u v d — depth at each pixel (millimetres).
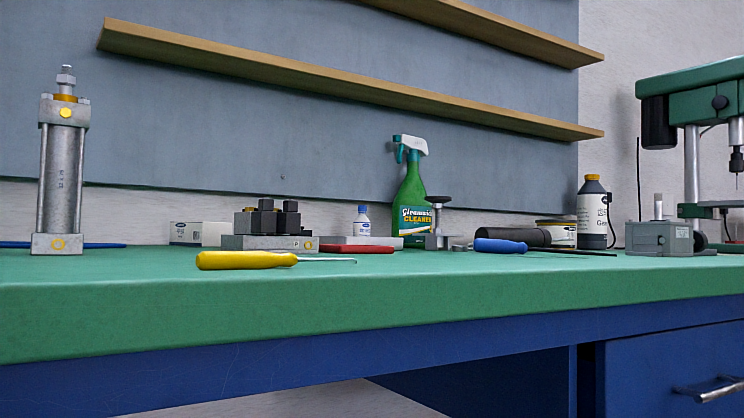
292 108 1136
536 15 1611
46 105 516
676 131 1768
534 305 466
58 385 294
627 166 1952
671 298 602
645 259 833
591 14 1852
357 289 362
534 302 467
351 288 360
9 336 251
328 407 1213
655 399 657
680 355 695
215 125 1040
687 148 1709
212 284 306
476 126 1450
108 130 931
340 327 354
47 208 520
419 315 392
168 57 958
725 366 768
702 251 1171
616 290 539
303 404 1178
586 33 1832
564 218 1730
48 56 883
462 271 424
